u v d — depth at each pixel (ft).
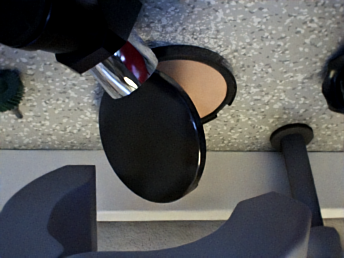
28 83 1.346
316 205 1.477
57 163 1.535
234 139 1.595
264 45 1.318
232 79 1.353
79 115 1.455
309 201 1.477
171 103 1.210
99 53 1.058
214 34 1.278
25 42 0.955
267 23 1.265
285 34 1.296
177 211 1.520
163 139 1.246
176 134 1.221
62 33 0.989
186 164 1.225
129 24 1.103
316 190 1.611
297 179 1.511
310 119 1.555
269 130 1.577
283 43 1.318
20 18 0.959
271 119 1.539
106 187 1.522
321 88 1.456
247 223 0.712
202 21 1.244
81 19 1.007
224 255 0.643
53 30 0.964
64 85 1.363
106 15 1.053
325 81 1.377
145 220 1.540
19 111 1.351
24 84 1.347
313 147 1.662
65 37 1.000
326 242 1.394
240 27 1.268
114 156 1.349
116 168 1.355
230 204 1.551
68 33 0.998
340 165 1.664
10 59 1.280
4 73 1.297
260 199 0.794
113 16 1.070
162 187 1.282
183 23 1.244
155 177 1.287
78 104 1.421
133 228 1.535
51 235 0.709
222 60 1.320
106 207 1.494
